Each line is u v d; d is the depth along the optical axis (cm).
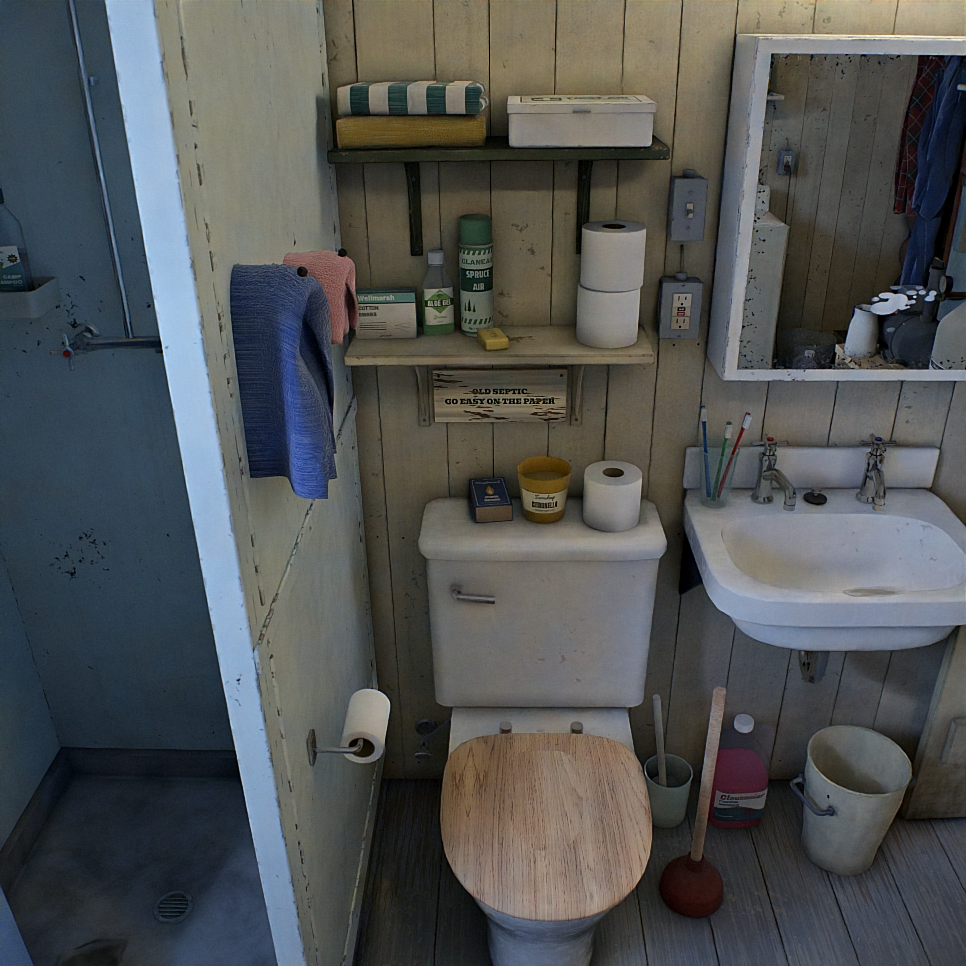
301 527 134.6
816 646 159.8
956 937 184.9
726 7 148.2
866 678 210.6
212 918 189.2
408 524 194.5
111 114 156.9
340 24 150.8
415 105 141.8
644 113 140.2
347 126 142.9
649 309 172.0
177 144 82.9
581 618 180.0
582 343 163.4
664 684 212.6
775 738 219.5
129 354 177.2
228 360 97.8
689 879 190.8
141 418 183.4
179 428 95.3
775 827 212.3
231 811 215.4
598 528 175.7
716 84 153.7
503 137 156.4
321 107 148.6
